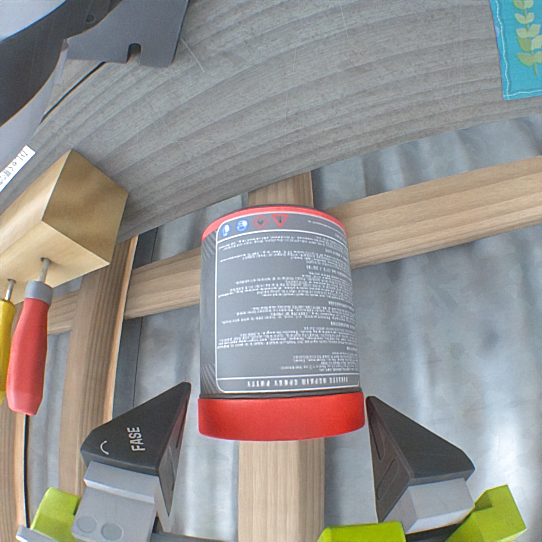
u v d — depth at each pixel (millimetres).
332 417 127
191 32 167
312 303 140
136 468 90
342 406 131
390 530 73
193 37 170
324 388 131
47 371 518
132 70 186
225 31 168
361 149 252
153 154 256
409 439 115
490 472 197
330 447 259
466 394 234
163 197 302
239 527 194
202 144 249
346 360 142
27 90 54
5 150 60
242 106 219
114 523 74
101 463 90
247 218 152
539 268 240
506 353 223
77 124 220
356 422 135
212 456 315
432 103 206
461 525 83
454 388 237
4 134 56
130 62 180
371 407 143
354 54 180
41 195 233
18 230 235
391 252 285
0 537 317
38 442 458
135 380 398
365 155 376
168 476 104
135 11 141
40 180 255
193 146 251
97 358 357
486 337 243
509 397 209
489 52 158
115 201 278
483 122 212
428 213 278
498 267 249
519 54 151
